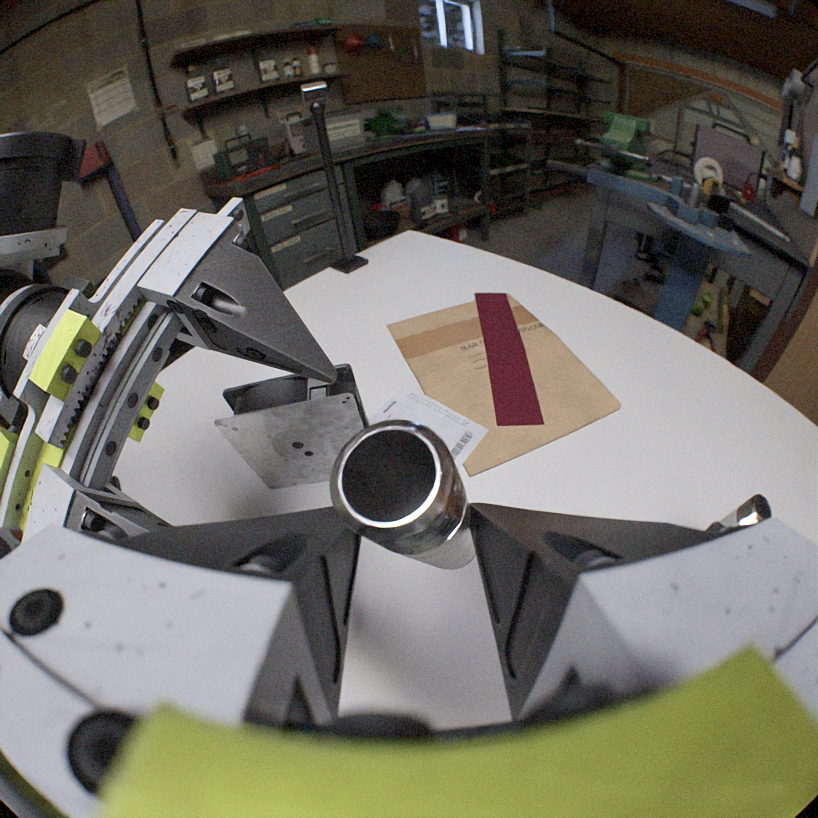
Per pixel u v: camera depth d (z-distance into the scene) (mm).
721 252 604
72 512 65
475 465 331
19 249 70
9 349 68
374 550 288
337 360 466
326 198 1403
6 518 55
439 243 705
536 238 2444
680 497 274
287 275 1496
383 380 430
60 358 69
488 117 2162
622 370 400
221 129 1243
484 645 222
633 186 529
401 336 480
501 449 340
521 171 2795
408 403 399
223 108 1169
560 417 358
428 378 413
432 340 467
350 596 66
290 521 65
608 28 2025
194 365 506
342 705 195
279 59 1153
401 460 82
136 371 98
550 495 303
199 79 894
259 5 820
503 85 2209
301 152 1492
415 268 629
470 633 230
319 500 326
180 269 98
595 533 50
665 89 2275
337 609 51
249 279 110
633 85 2572
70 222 933
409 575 269
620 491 293
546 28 1992
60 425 73
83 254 1076
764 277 526
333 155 1255
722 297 1388
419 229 1921
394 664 218
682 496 274
